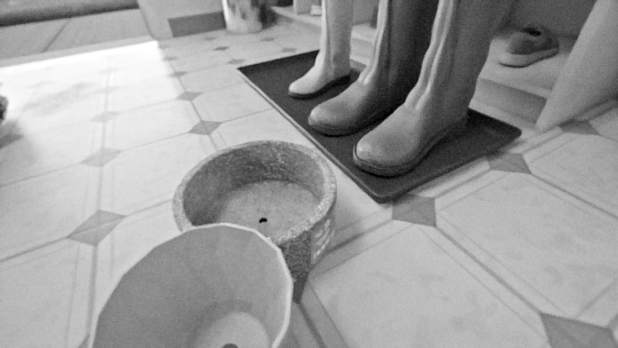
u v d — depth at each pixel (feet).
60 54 4.481
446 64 1.573
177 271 0.937
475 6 1.402
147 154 2.048
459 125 1.883
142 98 2.882
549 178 1.583
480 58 1.632
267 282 0.930
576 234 1.286
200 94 2.865
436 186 1.591
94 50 4.543
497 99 2.212
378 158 1.601
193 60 3.810
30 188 1.821
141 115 2.568
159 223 1.507
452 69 1.599
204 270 0.984
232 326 1.045
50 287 1.248
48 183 1.851
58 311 1.159
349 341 1.002
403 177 1.653
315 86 2.585
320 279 1.195
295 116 2.337
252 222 1.420
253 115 2.423
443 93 1.692
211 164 1.448
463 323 1.024
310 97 2.581
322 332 1.031
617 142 1.799
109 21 6.778
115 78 3.432
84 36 5.558
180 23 4.854
